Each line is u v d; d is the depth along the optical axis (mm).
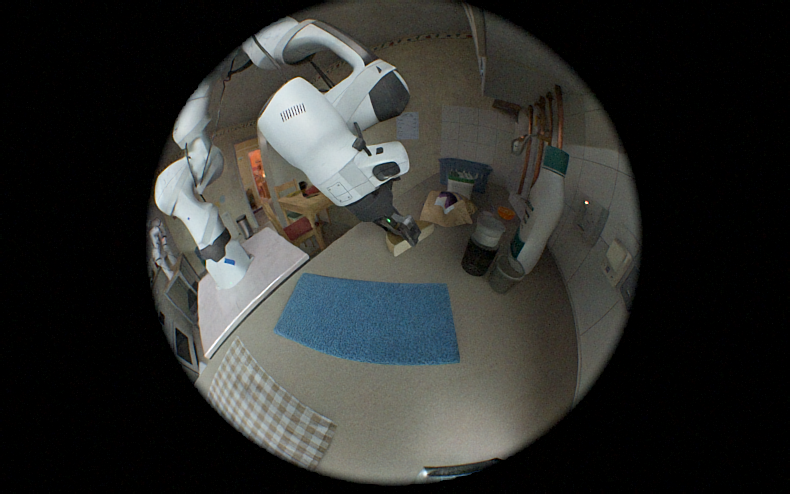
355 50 69
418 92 777
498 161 828
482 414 56
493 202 576
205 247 147
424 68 601
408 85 760
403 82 116
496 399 68
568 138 135
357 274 258
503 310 176
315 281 235
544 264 241
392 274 258
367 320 182
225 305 171
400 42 441
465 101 676
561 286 175
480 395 81
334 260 288
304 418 51
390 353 141
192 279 719
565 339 84
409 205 515
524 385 66
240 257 264
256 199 3300
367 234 365
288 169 1642
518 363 98
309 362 122
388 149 161
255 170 4697
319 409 70
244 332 124
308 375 107
